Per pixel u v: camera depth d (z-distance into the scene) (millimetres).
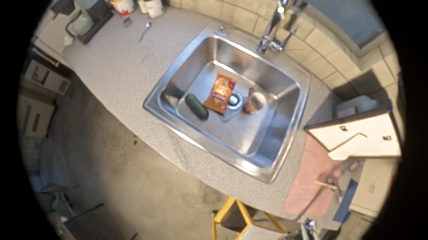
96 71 444
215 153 378
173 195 1149
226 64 610
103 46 478
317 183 336
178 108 585
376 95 245
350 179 345
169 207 1116
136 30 493
